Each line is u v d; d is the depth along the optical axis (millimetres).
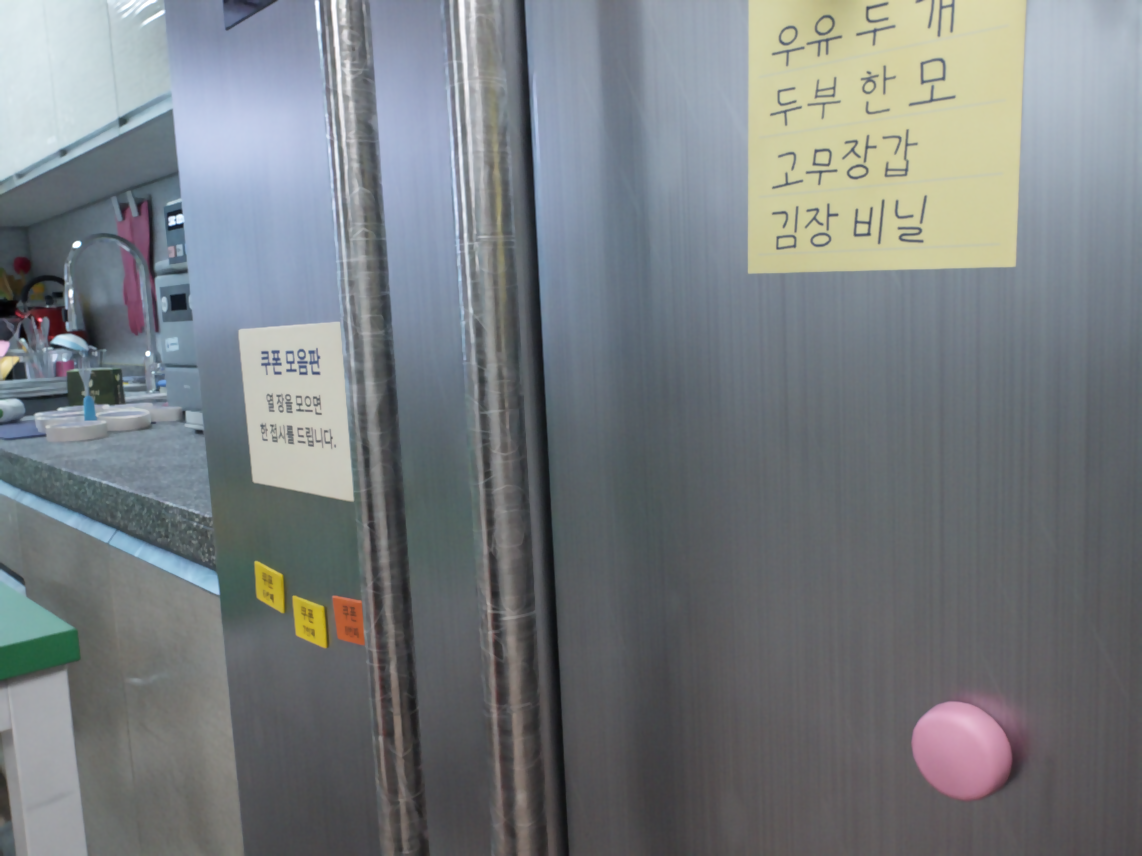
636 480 386
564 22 386
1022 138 262
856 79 295
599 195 383
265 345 615
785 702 344
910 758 309
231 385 668
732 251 338
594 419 400
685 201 351
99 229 3242
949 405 286
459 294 356
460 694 499
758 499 342
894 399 299
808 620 332
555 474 423
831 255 309
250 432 647
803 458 326
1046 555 270
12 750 895
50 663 892
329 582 594
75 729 1538
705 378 354
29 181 2692
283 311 597
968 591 288
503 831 376
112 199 2992
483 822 497
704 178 343
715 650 365
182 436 1654
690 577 371
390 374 425
